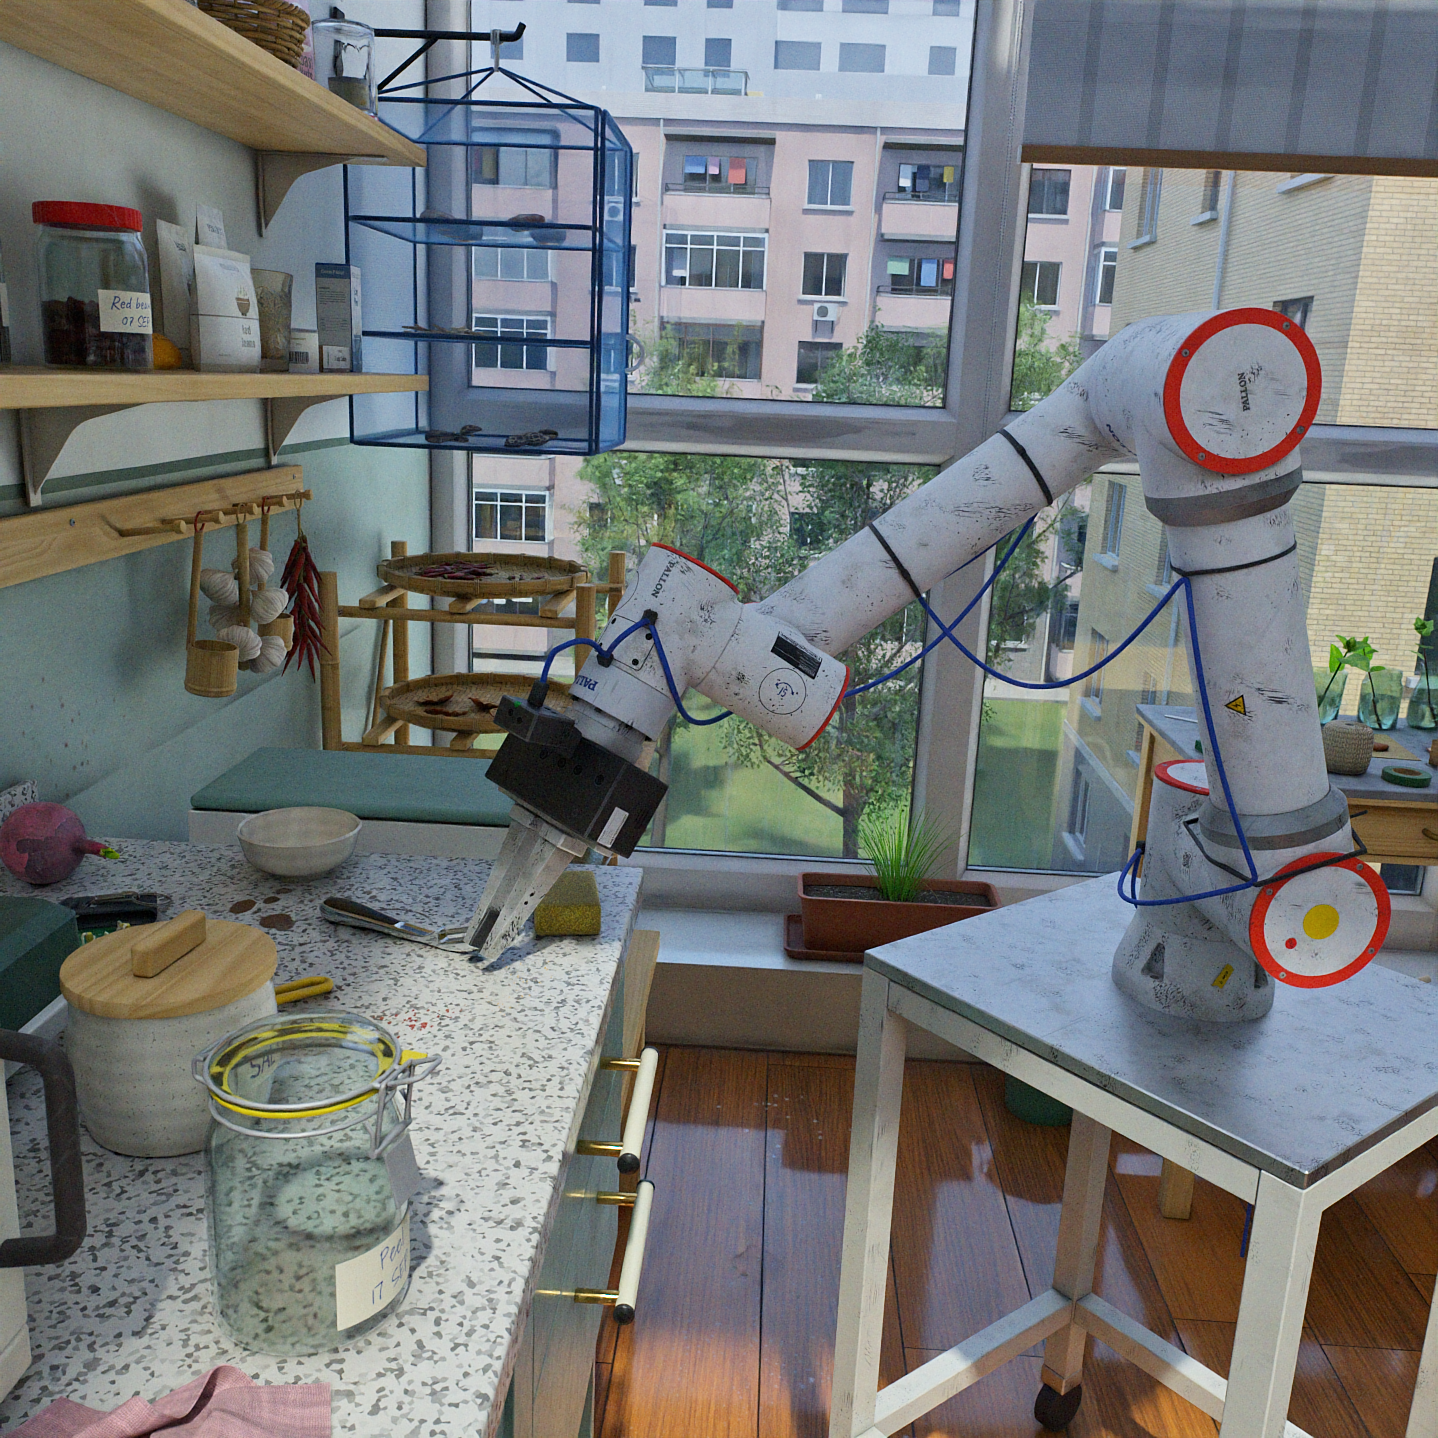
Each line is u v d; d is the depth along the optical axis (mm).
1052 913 1477
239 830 1214
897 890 2753
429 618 2094
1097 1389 1847
